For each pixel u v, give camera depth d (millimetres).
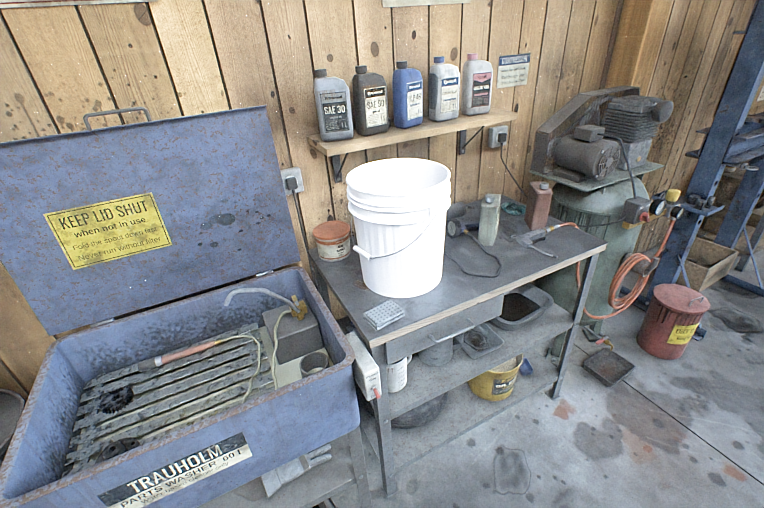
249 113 1098
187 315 1208
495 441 1631
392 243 1034
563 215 1652
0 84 879
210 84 1078
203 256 1188
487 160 1697
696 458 1512
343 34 1182
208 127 1063
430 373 1357
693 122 2359
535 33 1516
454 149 1585
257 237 1245
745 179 2191
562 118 1548
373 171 1195
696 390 1784
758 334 2063
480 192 1766
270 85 1151
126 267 1098
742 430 1599
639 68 1691
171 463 815
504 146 1707
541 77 1629
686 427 1631
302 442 989
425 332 1092
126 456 750
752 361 1908
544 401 1788
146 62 987
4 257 958
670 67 2014
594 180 1531
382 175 1216
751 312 2215
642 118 1482
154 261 1127
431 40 1325
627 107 1512
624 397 1778
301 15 1106
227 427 845
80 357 1109
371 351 1042
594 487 1444
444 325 1119
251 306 1303
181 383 1102
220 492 929
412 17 1259
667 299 1846
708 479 1440
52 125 956
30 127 938
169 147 1038
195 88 1065
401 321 1051
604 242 1349
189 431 791
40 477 811
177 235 1130
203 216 1144
